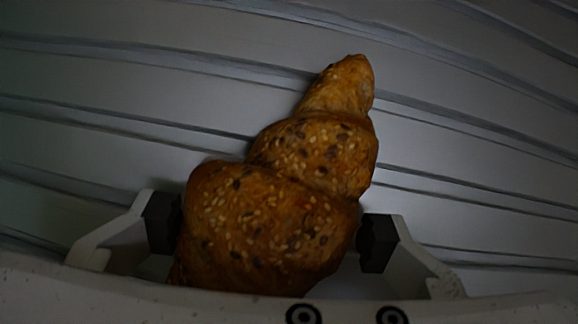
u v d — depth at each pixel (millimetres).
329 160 106
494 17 160
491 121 156
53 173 133
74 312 55
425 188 163
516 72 159
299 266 99
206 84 141
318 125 108
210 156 141
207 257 98
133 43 139
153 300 63
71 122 146
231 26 143
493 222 154
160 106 139
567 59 173
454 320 68
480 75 157
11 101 141
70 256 76
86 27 136
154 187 138
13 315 51
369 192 148
